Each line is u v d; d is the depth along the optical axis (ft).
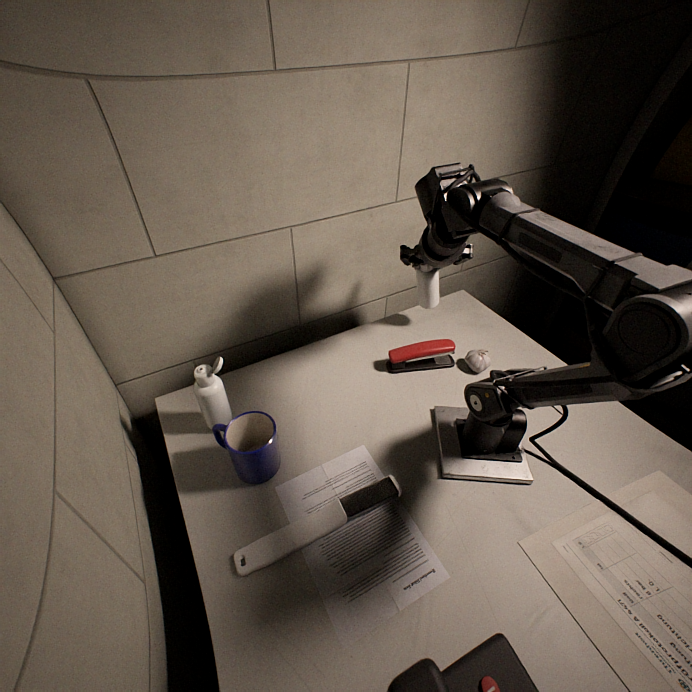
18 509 1.014
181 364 2.763
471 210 1.682
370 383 2.676
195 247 2.321
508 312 4.573
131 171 1.946
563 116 3.155
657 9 3.022
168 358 2.682
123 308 2.329
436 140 2.703
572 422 2.453
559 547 1.903
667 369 1.346
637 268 1.214
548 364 2.828
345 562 1.848
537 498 2.087
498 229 1.617
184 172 2.062
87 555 1.284
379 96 2.330
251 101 2.020
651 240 3.909
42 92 1.676
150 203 2.070
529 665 1.601
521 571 1.828
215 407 2.224
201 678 2.278
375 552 1.881
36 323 1.574
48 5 1.593
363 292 3.217
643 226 3.931
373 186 2.670
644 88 3.430
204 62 1.839
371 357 2.868
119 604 1.417
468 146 2.867
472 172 1.891
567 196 3.803
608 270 1.247
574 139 3.376
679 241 3.734
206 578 1.797
